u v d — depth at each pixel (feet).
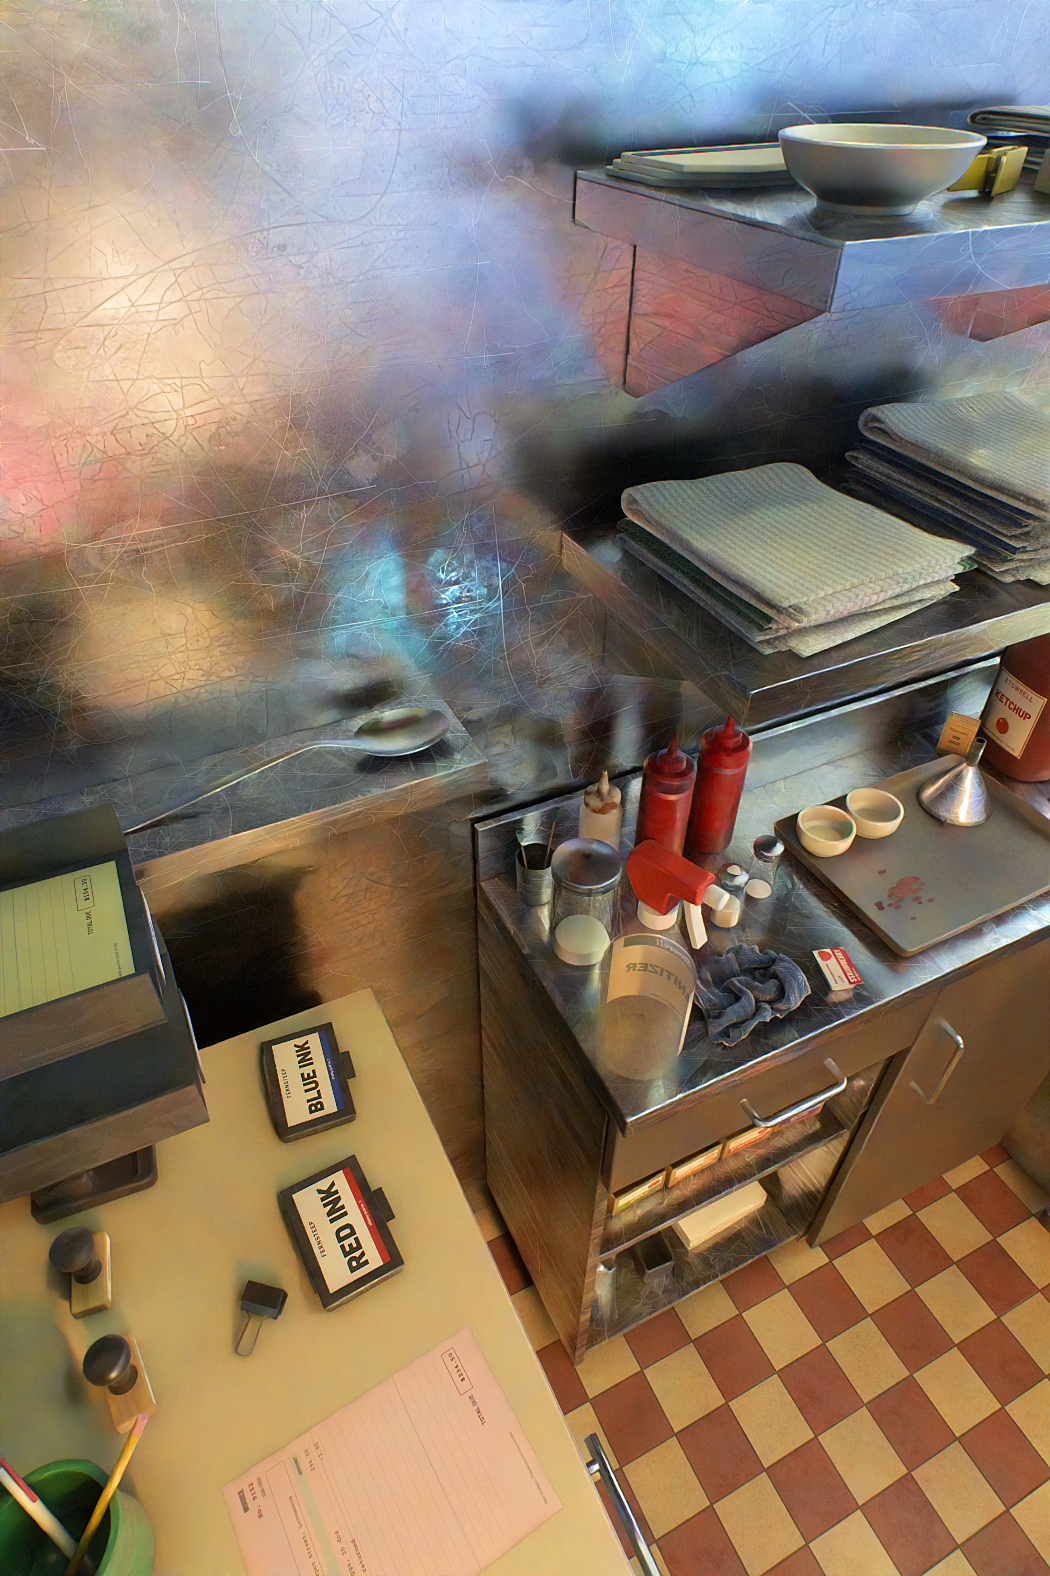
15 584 2.268
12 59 1.712
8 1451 2.222
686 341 2.363
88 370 2.064
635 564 2.721
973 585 2.632
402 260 2.215
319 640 2.741
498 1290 2.505
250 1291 2.447
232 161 1.952
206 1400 2.305
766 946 3.426
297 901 3.353
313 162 2.016
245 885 3.194
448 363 2.414
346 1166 2.719
